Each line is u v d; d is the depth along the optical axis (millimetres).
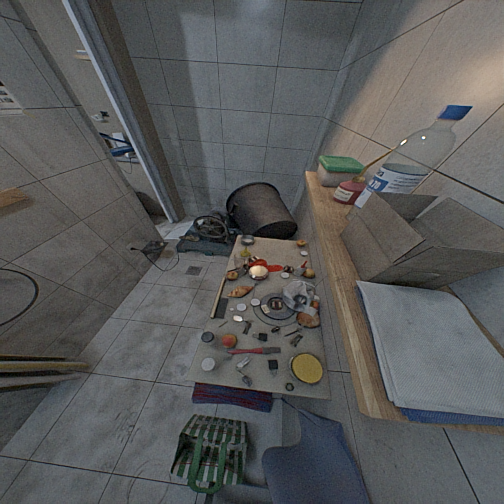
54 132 870
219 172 2023
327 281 770
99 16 1065
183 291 1673
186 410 1048
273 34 1140
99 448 919
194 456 750
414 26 505
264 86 1357
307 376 549
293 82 1321
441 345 201
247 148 1763
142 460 897
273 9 1061
